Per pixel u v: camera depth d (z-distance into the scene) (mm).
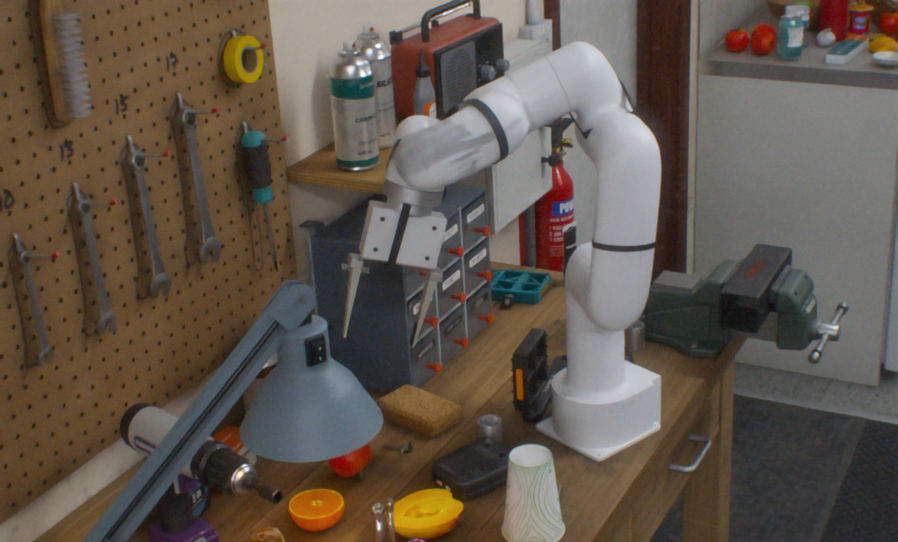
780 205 3746
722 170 3787
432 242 1737
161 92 1673
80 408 1620
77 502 1678
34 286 1506
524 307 2305
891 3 3872
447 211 2079
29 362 1533
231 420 1906
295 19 1955
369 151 1942
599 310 1702
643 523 1973
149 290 1712
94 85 1565
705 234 3886
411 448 1883
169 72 1681
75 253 1575
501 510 1741
